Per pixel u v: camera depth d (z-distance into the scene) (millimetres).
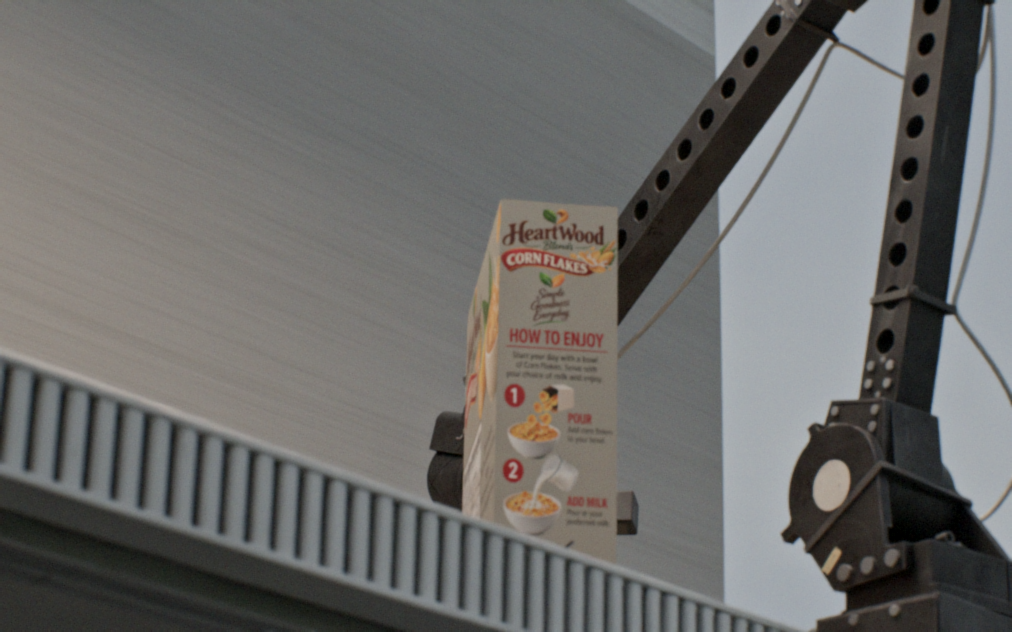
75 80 2600
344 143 2918
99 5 2655
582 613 992
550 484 1359
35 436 805
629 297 1670
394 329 2906
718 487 3345
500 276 1404
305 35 2911
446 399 2948
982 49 1494
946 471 1405
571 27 3345
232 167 2758
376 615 933
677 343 3353
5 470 788
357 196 2913
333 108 2918
